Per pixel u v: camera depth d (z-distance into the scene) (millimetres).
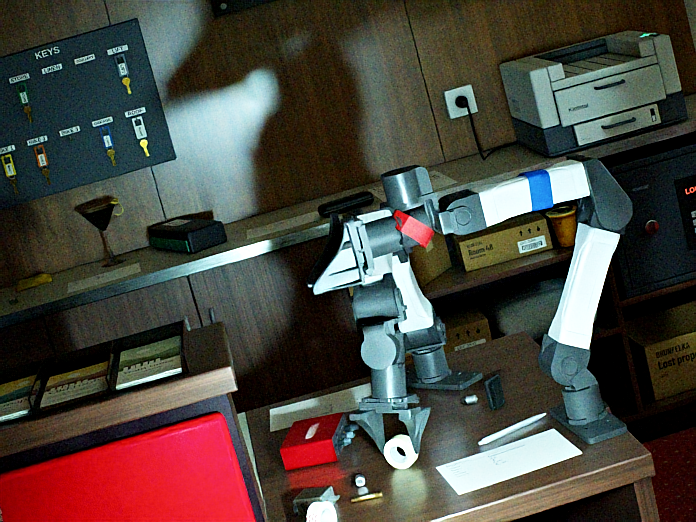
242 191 4500
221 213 4505
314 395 3073
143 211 4476
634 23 4548
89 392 2237
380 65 4481
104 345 4098
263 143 4482
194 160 4467
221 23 4404
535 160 4198
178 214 4490
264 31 4423
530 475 2347
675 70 4152
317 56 4455
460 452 2531
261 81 4449
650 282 4273
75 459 2228
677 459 4206
